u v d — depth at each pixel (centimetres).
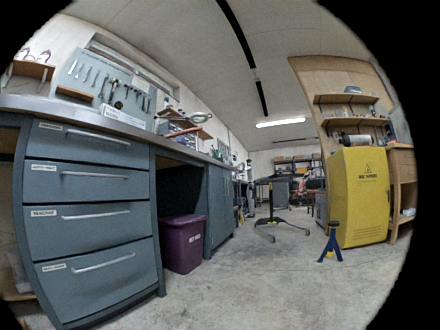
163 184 141.2
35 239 22.8
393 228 32.9
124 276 48.6
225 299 60.6
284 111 285.8
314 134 392.4
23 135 19.8
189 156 99.5
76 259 33.7
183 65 167.6
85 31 55.5
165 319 46.6
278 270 79.6
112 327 35.1
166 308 54.7
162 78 178.4
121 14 60.6
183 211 127.7
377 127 64.7
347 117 81.5
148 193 66.0
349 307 21.2
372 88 52.5
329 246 71.6
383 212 46.9
